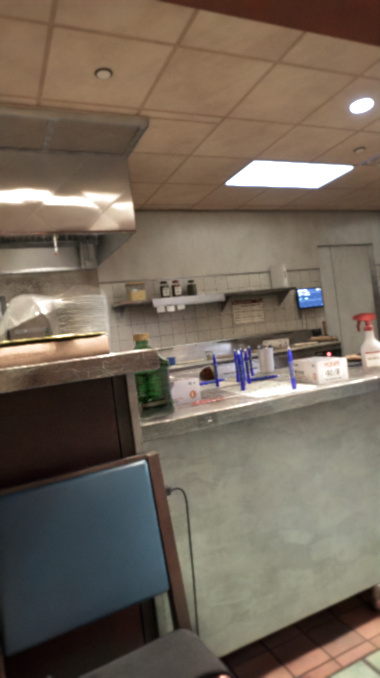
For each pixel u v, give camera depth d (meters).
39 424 1.074
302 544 1.533
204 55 2.333
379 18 1.868
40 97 2.526
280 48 2.355
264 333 5.440
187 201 4.791
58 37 2.063
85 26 2.016
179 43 2.216
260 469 1.481
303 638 1.634
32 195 3.054
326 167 4.270
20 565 0.947
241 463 1.453
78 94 2.540
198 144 3.409
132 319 4.770
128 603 1.025
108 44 2.154
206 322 5.127
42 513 0.986
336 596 1.579
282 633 1.674
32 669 1.038
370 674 1.431
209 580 1.385
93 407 1.129
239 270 5.345
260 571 1.460
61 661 1.065
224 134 3.290
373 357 1.819
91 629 1.097
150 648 0.980
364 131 3.560
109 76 2.393
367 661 1.491
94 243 4.343
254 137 3.407
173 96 2.689
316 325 5.771
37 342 0.956
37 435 1.071
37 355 0.887
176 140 3.287
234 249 5.333
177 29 2.112
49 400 1.086
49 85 2.421
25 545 0.958
